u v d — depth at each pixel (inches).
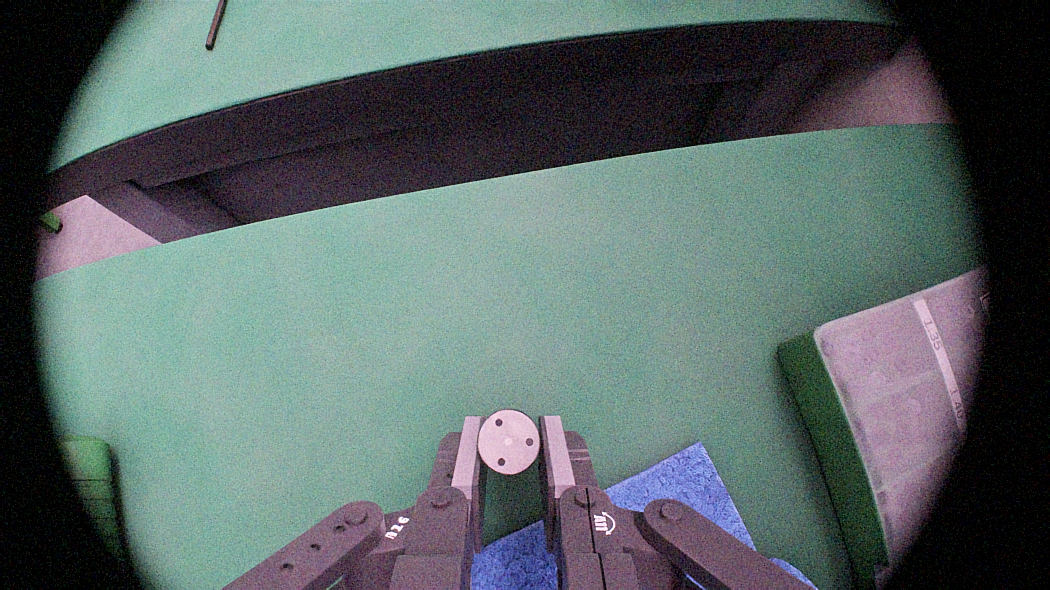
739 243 7.18
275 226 7.82
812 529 5.52
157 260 7.73
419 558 2.82
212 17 10.51
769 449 5.98
